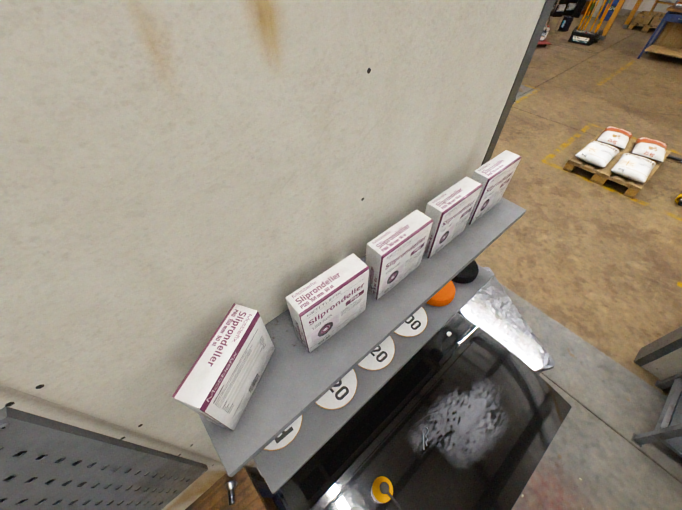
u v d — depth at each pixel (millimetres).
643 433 1839
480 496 1013
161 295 435
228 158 381
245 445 513
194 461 832
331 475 1045
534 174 3776
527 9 641
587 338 2330
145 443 625
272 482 731
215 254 458
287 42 347
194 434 744
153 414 586
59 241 310
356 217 665
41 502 496
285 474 742
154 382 533
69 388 421
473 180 744
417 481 1025
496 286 2241
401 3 420
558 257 2874
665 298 2565
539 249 2943
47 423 420
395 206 757
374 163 594
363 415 1179
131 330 435
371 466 1055
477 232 849
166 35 272
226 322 490
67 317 361
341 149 509
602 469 1785
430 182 812
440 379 1251
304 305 510
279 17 326
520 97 5327
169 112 309
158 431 631
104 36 247
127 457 583
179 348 526
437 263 775
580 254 2897
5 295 305
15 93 232
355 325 661
